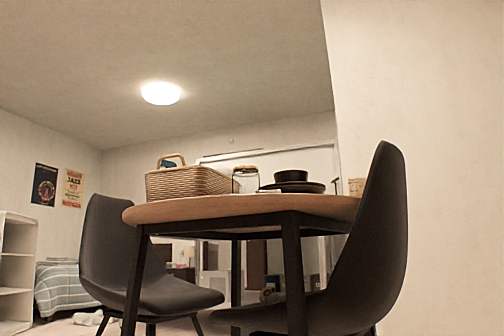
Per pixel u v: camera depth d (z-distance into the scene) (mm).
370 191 715
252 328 799
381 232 701
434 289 1546
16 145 4114
